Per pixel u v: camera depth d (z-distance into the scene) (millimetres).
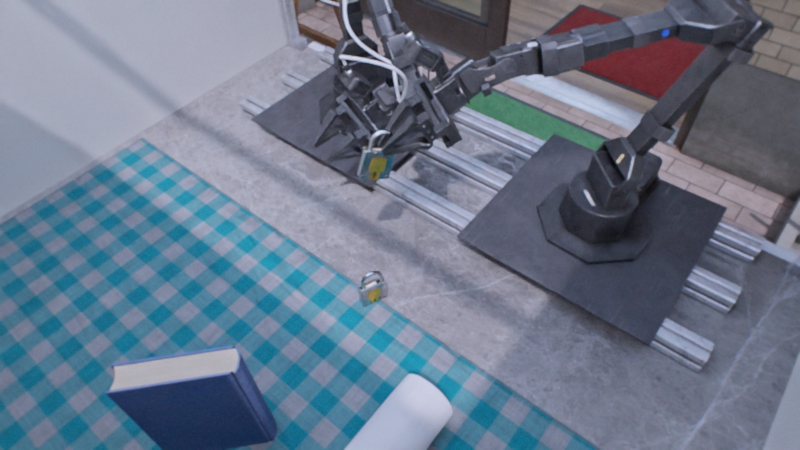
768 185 2104
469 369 923
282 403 897
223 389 708
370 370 929
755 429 839
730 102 2017
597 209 979
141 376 686
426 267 1069
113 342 985
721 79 1990
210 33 1412
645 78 2622
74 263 1110
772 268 1034
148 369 692
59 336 998
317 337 975
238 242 1130
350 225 1149
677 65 2683
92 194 1242
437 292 1029
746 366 907
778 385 883
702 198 1097
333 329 985
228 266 1089
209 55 1440
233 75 1532
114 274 1088
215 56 1456
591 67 2700
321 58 1527
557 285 973
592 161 1000
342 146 1033
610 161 976
